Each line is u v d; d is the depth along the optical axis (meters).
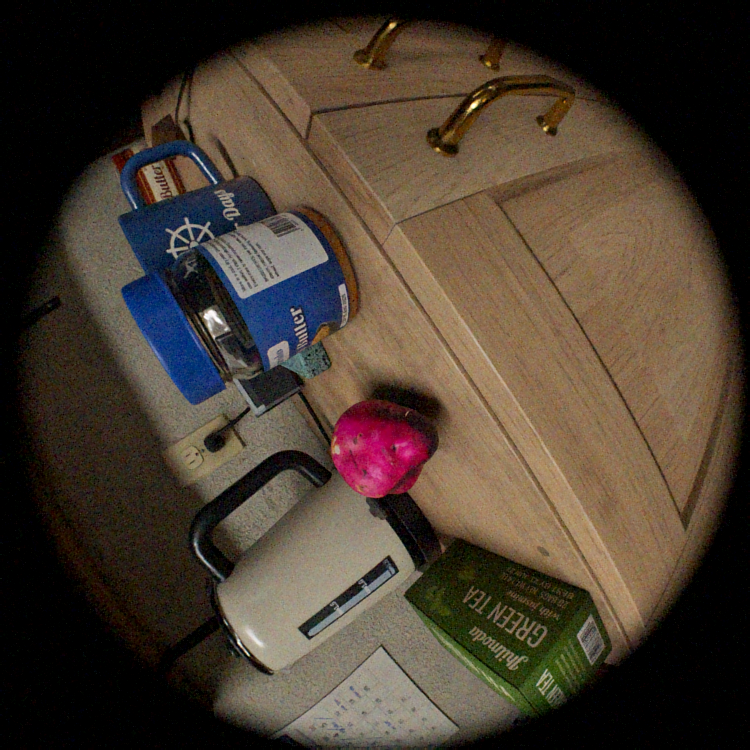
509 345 0.150
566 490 0.147
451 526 0.284
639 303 0.208
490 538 0.235
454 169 0.166
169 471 0.472
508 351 0.149
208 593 0.295
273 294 0.155
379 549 0.313
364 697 0.485
